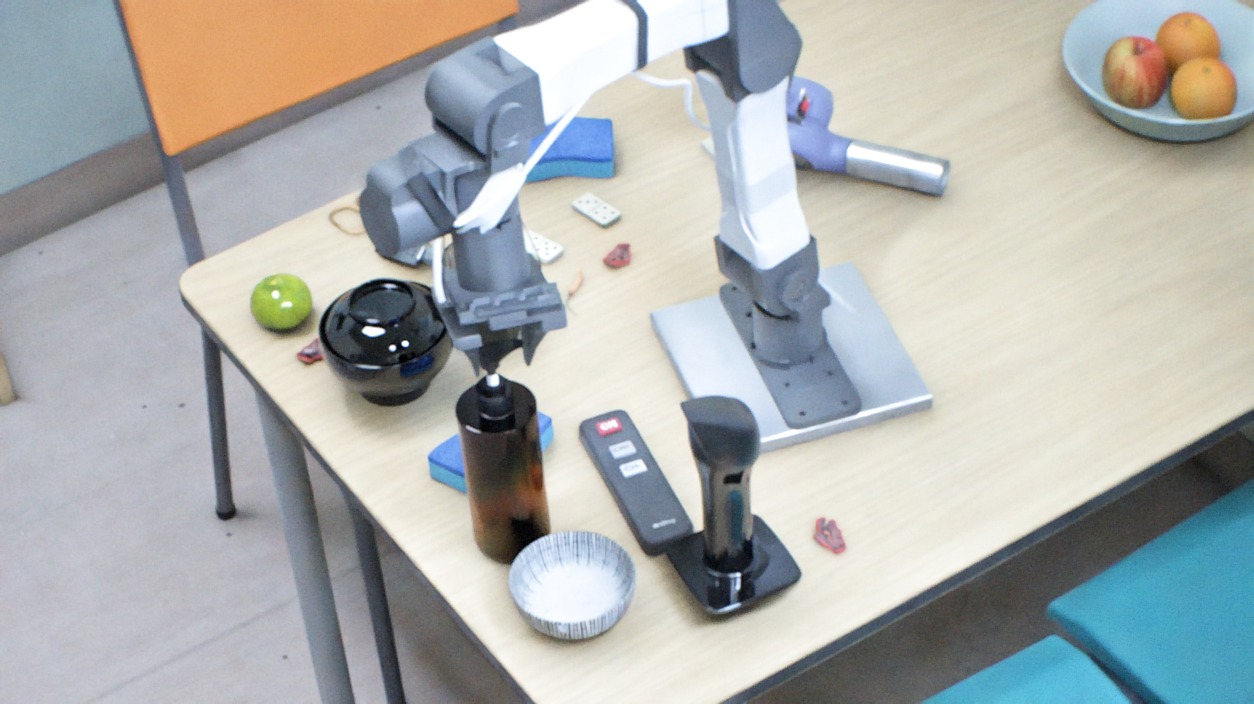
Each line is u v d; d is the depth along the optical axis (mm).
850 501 2357
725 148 2248
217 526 3468
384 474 2440
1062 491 2339
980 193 2619
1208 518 2704
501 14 3076
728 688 2230
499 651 2283
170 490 3522
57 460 3584
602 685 2246
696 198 2656
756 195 2273
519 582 2298
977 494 2347
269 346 2573
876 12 2837
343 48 3006
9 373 3712
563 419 2464
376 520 2409
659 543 2323
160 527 3478
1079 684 2566
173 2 2889
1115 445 2370
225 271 2655
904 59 2777
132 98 3840
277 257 2661
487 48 2057
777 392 2420
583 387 2489
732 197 2289
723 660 2250
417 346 2432
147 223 3901
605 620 2245
